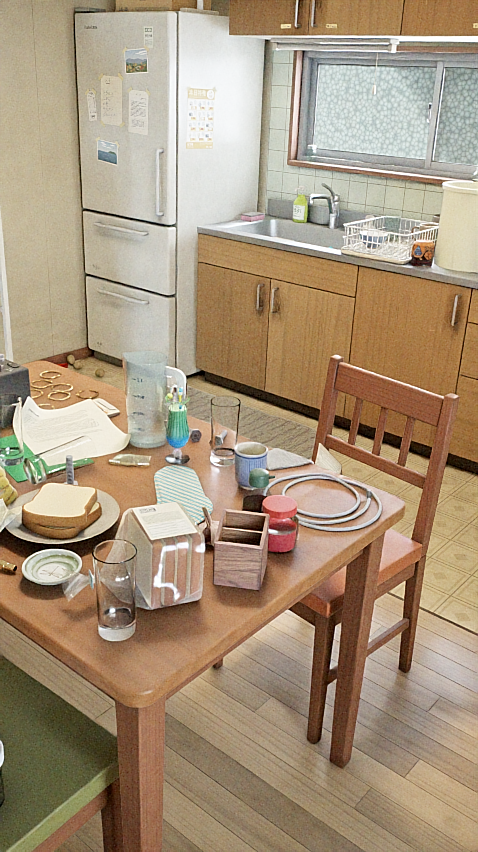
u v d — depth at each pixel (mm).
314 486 1633
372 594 1661
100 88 3707
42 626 1194
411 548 1930
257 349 3748
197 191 3764
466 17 2871
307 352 3560
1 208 3726
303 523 1486
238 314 3761
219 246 3714
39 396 2014
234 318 3785
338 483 1648
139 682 1092
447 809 1756
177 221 3726
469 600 2467
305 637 2275
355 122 3794
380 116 3702
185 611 1240
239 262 3664
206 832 1680
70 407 1949
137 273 3912
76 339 4310
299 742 1916
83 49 3705
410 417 1938
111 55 3602
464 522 2903
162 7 3508
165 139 3538
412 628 2082
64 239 4056
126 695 1079
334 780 1817
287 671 2143
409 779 1827
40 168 3825
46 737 1345
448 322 3071
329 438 2128
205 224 3873
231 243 3662
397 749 1908
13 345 4005
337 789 1794
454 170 3502
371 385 2005
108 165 3823
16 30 3525
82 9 3643
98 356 4362
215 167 3811
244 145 3922
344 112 3816
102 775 1286
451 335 3079
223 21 3575
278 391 3740
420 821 1725
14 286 3907
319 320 3466
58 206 3969
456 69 3380
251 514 1328
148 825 1245
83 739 1344
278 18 3367
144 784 1199
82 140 3890
